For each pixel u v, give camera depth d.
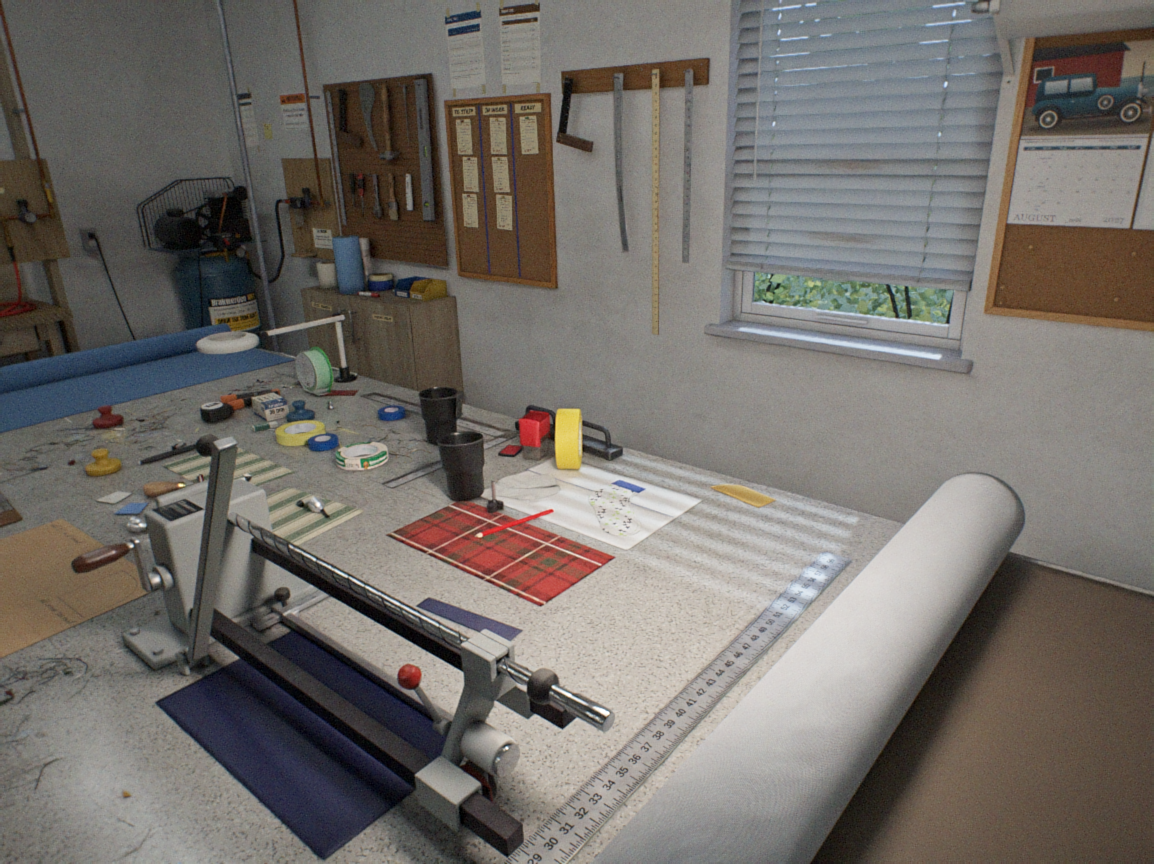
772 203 2.635
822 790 0.762
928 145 2.282
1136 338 2.056
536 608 1.261
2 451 1.985
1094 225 2.032
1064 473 2.257
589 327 3.244
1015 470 2.340
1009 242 2.171
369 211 3.916
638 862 0.652
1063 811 0.861
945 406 2.417
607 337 3.198
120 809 0.901
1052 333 2.176
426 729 1.006
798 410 2.741
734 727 0.807
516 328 3.520
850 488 2.698
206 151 4.543
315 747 0.982
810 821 0.738
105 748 0.993
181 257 4.362
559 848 0.831
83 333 4.247
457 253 3.602
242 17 4.179
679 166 2.768
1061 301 2.131
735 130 2.625
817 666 0.882
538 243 3.278
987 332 2.281
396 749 0.887
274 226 4.558
